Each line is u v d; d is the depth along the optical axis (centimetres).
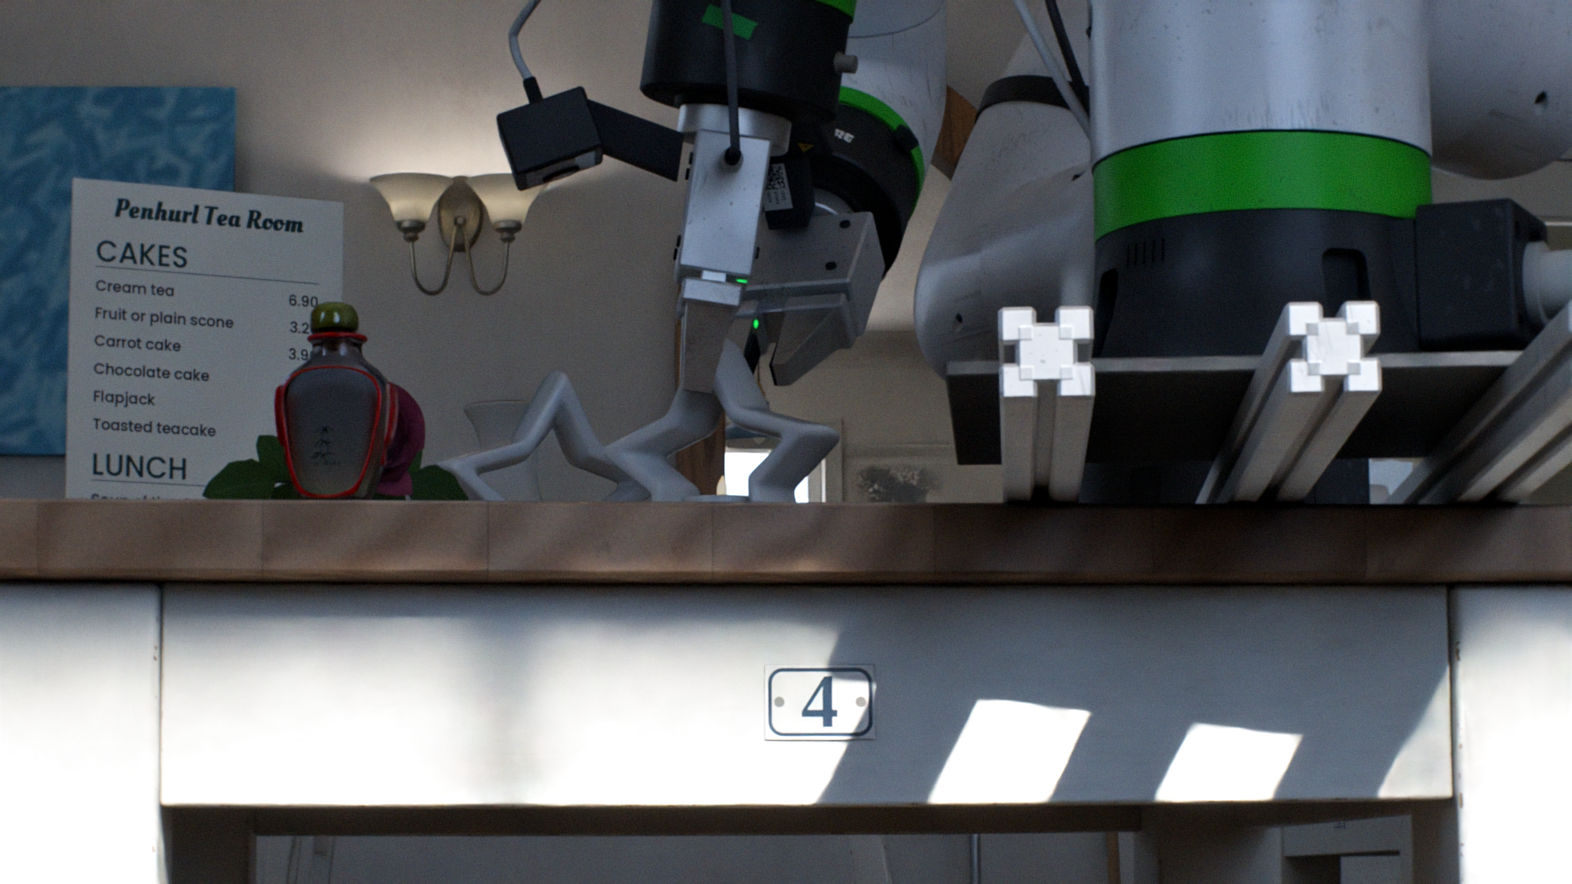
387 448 135.7
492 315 623.1
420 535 129.4
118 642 129.5
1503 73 137.7
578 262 625.7
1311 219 125.7
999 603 133.7
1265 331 124.3
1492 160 144.9
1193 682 134.0
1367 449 140.5
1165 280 127.0
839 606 133.0
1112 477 191.2
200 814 187.1
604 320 624.7
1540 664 134.7
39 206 614.3
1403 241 126.7
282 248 174.3
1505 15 136.2
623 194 628.0
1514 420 116.4
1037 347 105.5
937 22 191.5
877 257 182.9
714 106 166.1
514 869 610.3
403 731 130.8
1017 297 201.1
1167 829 192.2
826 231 181.6
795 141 178.1
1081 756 133.2
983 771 132.7
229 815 187.3
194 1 626.2
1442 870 135.9
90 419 168.3
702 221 164.1
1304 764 134.0
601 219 627.1
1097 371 119.6
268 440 144.7
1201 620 134.4
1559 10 140.8
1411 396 125.4
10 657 129.0
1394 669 134.9
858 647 132.9
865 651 132.9
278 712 130.4
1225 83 126.7
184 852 186.8
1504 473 124.6
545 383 179.0
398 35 628.5
